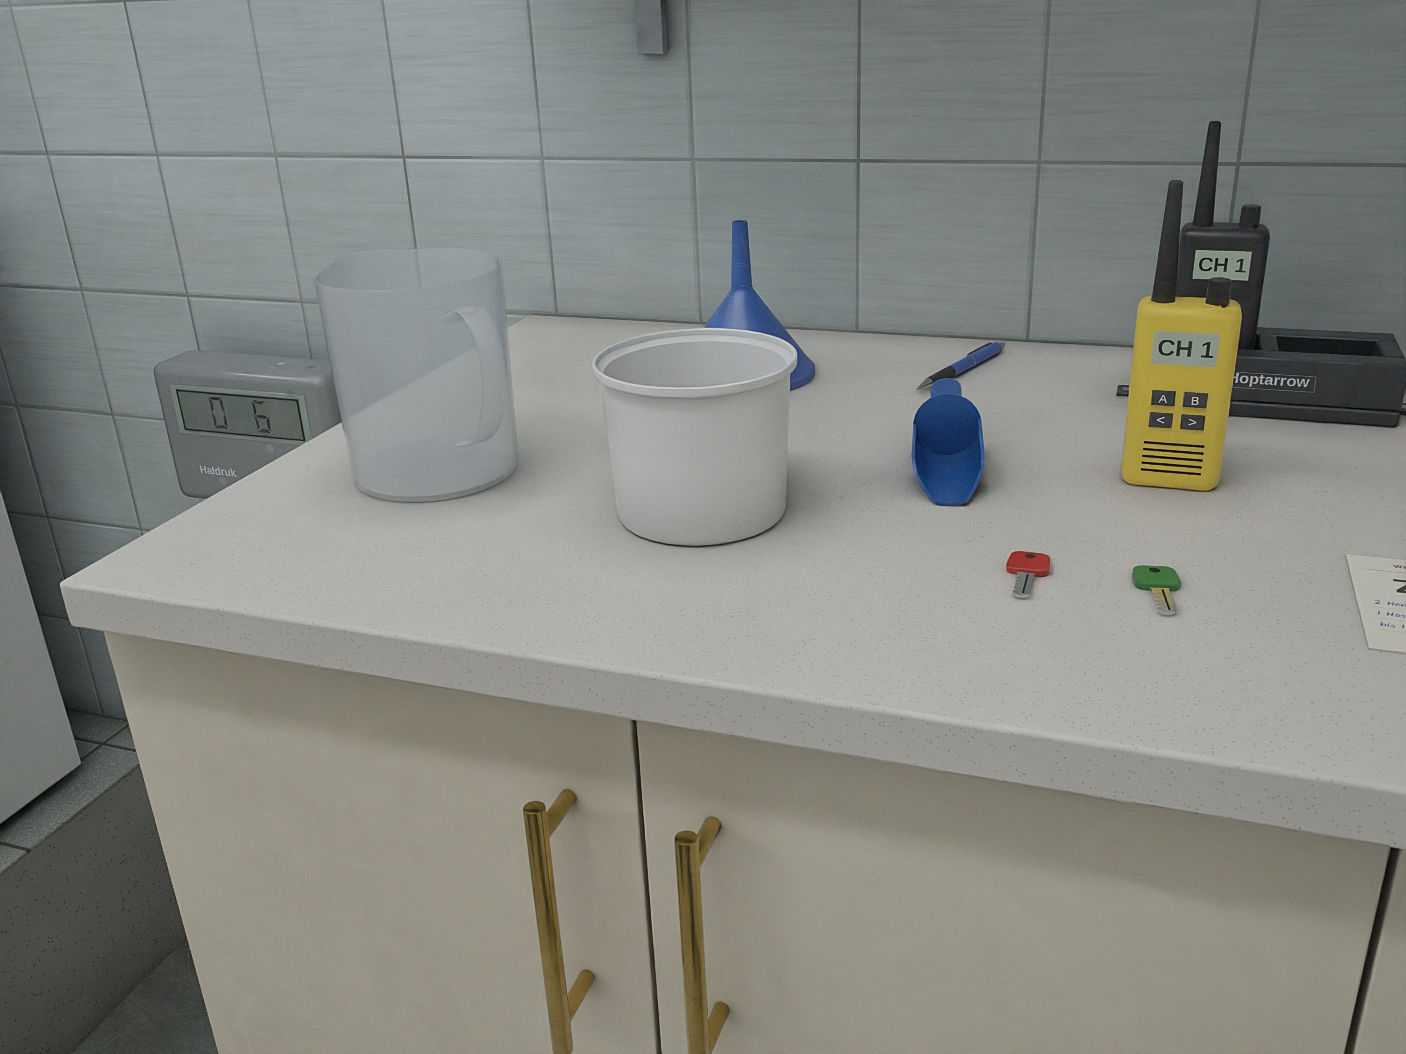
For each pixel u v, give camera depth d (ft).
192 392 4.269
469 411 3.176
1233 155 3.165
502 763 2.246
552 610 2.174
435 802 2.346
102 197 4.445
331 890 2.554
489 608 2.191
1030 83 3.259
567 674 2.026
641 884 2.249
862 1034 2.211
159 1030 4.856
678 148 3.652
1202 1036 1.965
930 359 3.409
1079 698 1.850
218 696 2.435
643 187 3.737
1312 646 1.955
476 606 2.200
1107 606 2.101
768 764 2.042
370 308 4.245
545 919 2.162
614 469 2.428
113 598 2.327
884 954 2.120
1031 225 3.400
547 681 2.046
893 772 1.964
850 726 1.878
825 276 3.655
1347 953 1.819
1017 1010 2.070
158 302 4.550
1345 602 2.079
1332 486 2.514
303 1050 2.814
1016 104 3.291
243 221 4.280
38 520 5.241
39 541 5.292
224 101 4.115
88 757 5.320
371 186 4.054
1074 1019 2.037
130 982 5.348
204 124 4.177
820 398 3.150
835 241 3.603
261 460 4.292
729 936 2.226
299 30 3.918
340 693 2.316
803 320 3.733
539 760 2.212
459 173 3.927
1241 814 1.716
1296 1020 1.894
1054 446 2.780
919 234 3.513
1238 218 3.219
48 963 4.915
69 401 4.903
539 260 3.953
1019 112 3.296
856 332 3.691
